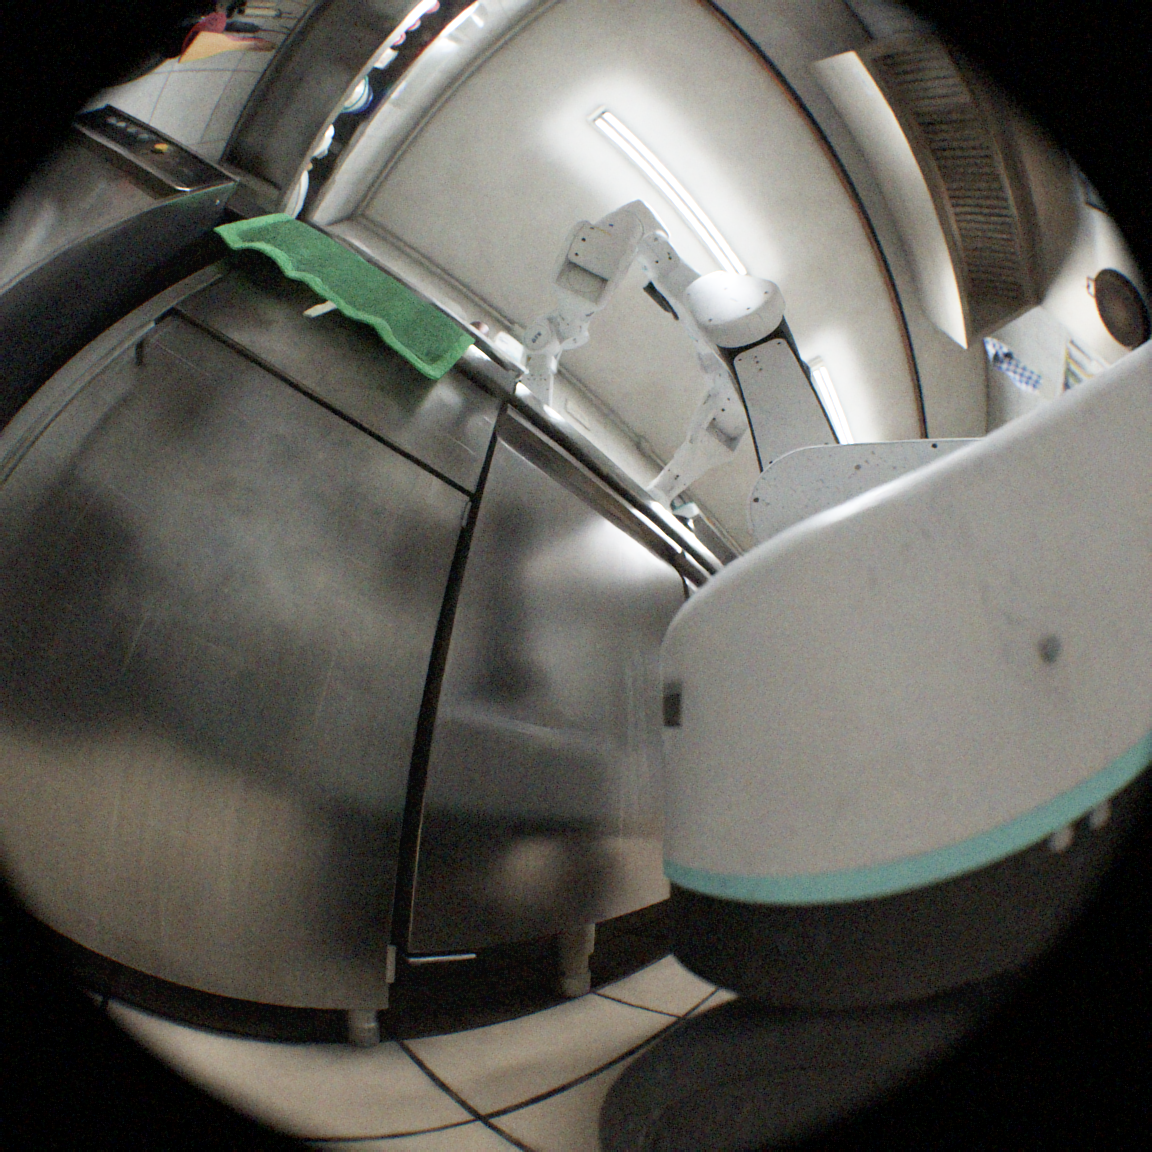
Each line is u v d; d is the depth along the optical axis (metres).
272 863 0.156
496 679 0.356
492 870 0.256
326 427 0.336
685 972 0.289
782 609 0.127
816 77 0.532
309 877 0.168
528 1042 0.154
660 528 0.818
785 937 0.066
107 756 0.106
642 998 0.235
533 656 0.402
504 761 0.320
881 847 0.061
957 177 0.549
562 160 1.284
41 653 0.088
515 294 1.925
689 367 2.230
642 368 2.275
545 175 1.355
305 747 0.217
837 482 0.280
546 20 0.604
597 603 0.523
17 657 0.069
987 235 0.670
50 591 0.104
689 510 2.294
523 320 2.060
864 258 1.381
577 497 0.602
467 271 1.806
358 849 0.204
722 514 3.316
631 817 0.393
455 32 0.502
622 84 0.907
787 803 0.092
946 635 0.077
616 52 0.752
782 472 0.327
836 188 1.106
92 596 0.133
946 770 0.059
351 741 0.244
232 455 0.252
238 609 0.221
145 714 0.140
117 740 0.116
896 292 1.431
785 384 0.421
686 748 0.150
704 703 0.147
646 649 0.565
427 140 1.157
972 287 1.026
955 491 0.090
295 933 0.135
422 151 1.206
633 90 0.929
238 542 0.237
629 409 2.538
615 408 2.541
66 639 0.108
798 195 1.218
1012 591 0.063
